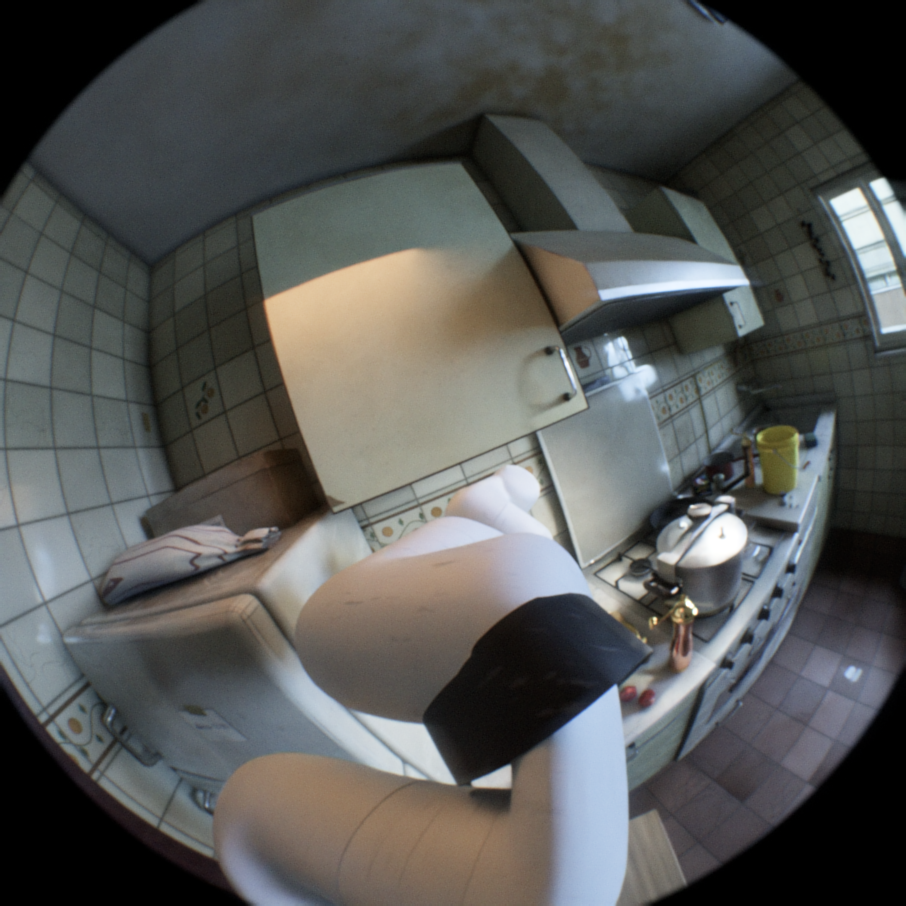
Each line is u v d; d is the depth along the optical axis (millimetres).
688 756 354
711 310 751
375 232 463
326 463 450
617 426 886
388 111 516
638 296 440
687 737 331
